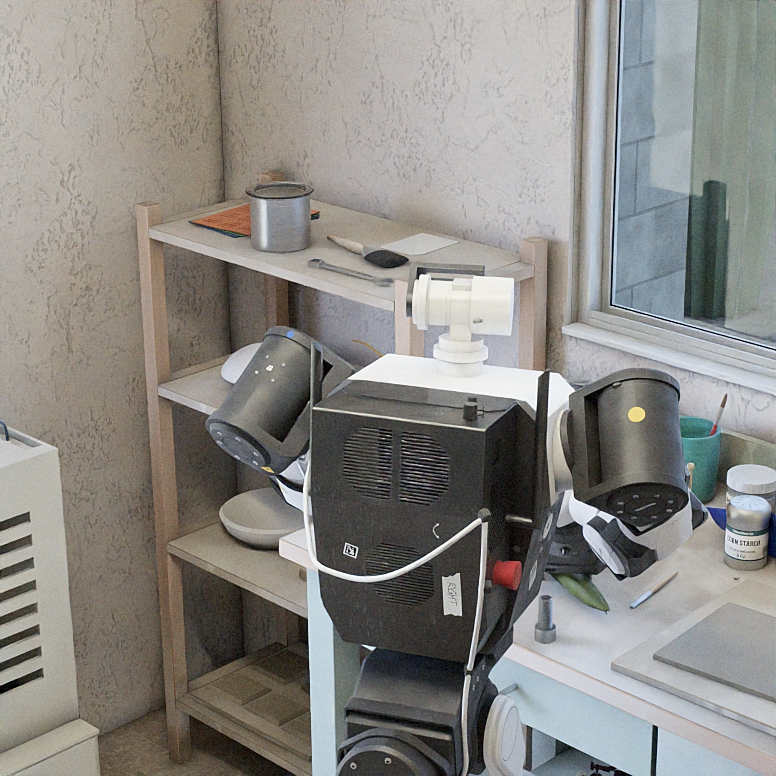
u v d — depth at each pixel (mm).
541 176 3332
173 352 3987
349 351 3824
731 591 2766
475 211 3469
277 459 2193
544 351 3402
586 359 3368
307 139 3749
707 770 2492
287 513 3875
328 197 3749
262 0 3737
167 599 3860
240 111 3873
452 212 3512
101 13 3643
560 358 3413
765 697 2474
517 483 2086
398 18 3482
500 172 3399
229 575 3681
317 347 2109
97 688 4067
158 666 4181
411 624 2089
